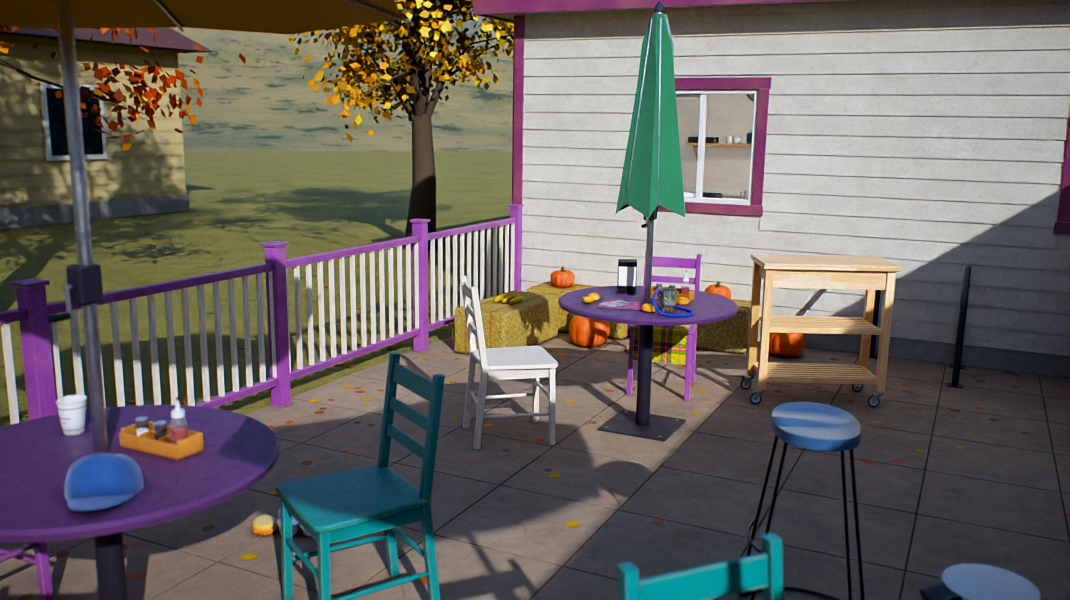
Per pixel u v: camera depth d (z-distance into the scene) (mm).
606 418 5414
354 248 6044
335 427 5185
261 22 3139
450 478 4469
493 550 3727
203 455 2693
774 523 4022
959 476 4600
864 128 6773
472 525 3954
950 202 6608
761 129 7093
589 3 7275
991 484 4503
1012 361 6604
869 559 3701
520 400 5737
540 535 3869
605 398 5807
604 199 7781
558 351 6979
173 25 3376
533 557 3672
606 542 3814
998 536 3929
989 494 4379
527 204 8118
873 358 6920
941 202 6634
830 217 6994
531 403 5680
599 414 5487
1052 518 4120
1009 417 5555
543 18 7747
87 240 2539
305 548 3718
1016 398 5949
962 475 4614
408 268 6666
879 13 6601
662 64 4818
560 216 7989
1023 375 6509
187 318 4829
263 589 3390
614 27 7488
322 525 2891
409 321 6744
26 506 2324
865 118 6763
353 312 6126
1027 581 2654
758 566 1882
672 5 6986
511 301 6935
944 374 6503
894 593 3434
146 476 2530
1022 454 4925
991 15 6290
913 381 6309
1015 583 2633
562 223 7999
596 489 4364
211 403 5031
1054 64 6174
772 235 7211
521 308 6868
